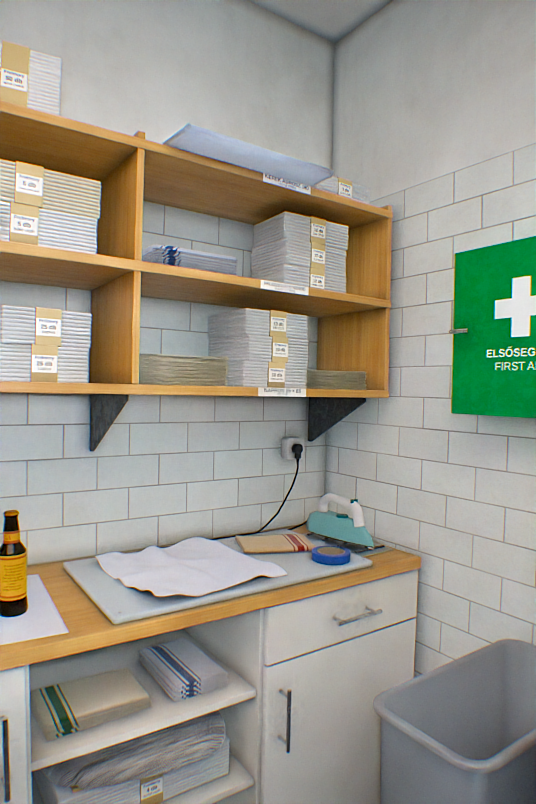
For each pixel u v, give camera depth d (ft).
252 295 5.358
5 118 3.786
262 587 4.498
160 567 4.706
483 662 4.443
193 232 5.870
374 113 6.334
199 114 5.862
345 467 6.722
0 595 3.844
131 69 5.409
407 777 3.463
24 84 3.948
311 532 6.266
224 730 4.561
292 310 6.314
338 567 5.011
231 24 6.050
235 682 4.703
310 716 4.823
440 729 4.126
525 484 4.787
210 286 4.927
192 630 5.581
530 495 4.746
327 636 4.906
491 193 5.074
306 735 4.803
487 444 5.108
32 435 4.995
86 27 5.133
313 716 4.843
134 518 5.585
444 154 5.516
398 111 6.027
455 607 5.373
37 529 5.040
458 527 5.362
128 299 4.392
